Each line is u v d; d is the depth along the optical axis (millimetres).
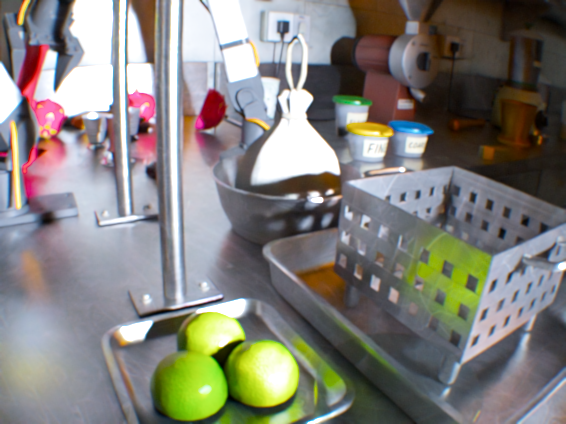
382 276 338
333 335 340
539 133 1233
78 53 630
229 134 1037
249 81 818
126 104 511
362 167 839
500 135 1195
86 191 645
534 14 1675
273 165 494
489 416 268
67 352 316
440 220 452
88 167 756
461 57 1695
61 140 933
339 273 387
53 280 410
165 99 325
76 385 284
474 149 1071
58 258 451
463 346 274
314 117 1310
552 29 2087
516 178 1054
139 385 291
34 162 772
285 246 437
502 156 1026
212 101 1002
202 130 1041
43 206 553
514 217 379
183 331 315
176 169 349
